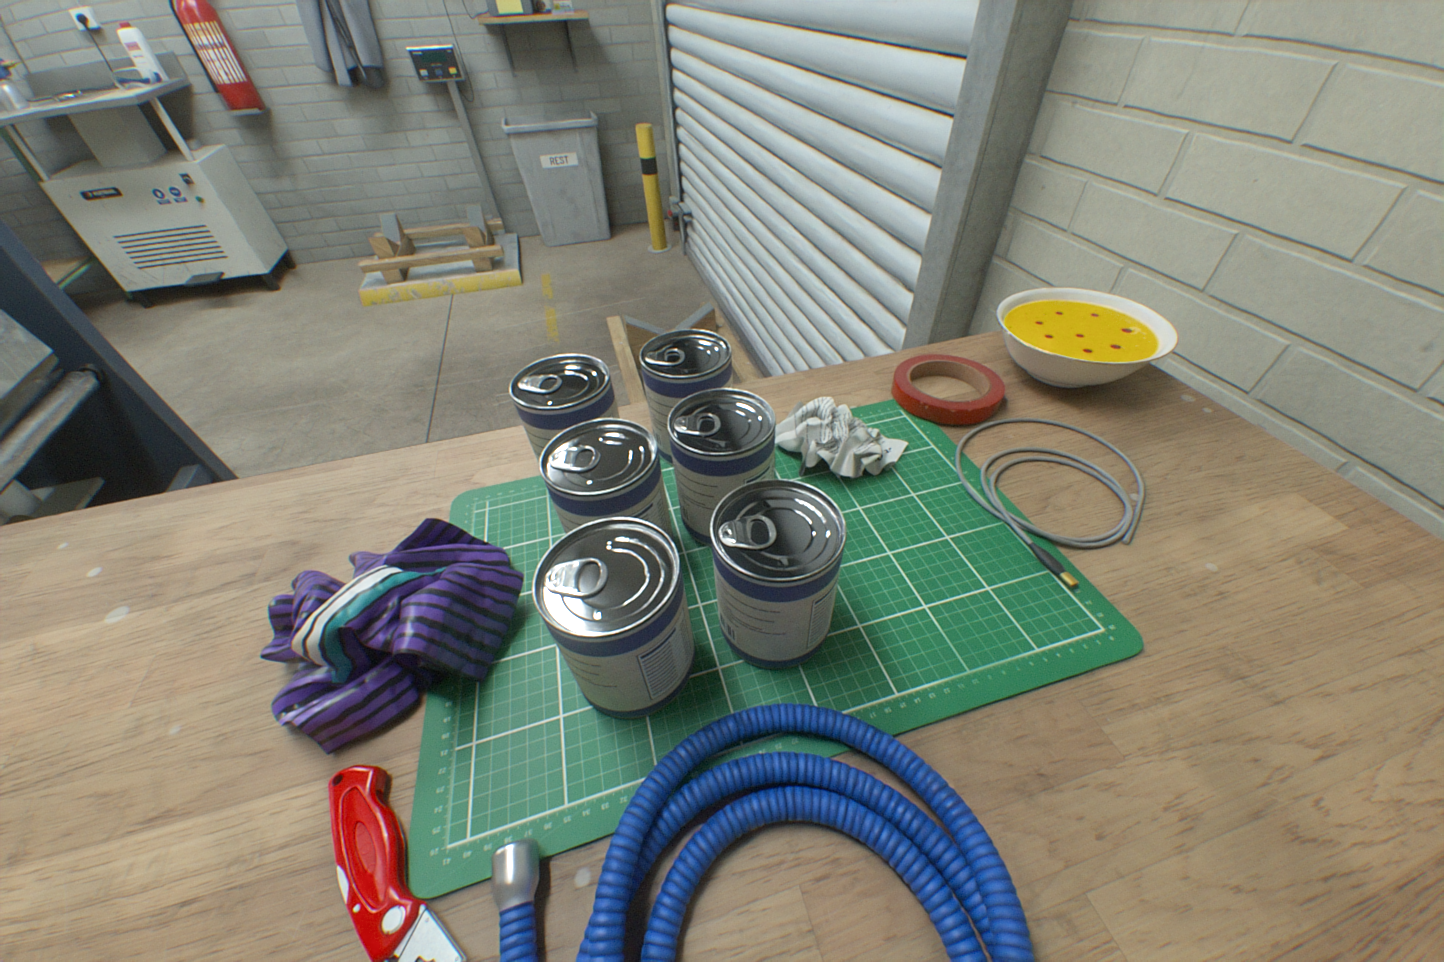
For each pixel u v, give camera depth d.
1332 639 0.342
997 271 0.926
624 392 2.140
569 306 2.715
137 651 0.366
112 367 1.401
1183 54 0.596
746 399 0.388
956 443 0.491
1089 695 0.321
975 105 0.782
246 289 2.971
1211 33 0.567
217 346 2.513
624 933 0.233
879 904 0.254
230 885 0.269
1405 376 0.486
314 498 0.468
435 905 0.260
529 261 3.157
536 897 0.261
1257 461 0.460
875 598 0.371
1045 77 0.754
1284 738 0.301
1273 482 0.442
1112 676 0.329
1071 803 0.281
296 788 0.300
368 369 2.326
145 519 0.457
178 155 2.612
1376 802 0.276
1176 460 0.464
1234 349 0.613
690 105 2.395
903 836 0.263
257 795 0.298
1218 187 0.593
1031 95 0.765
